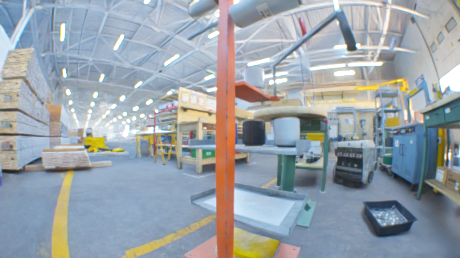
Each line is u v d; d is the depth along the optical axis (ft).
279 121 1.802
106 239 1.976
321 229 2.617
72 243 1.388
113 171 7.452
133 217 3.057
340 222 2.710
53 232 1.270
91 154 12.696
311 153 5.740
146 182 6.082
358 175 4.530
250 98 2.198
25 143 3.606
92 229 2.102
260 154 19.530
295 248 2.108
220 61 1.604
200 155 8.232
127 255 1.756
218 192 1.622
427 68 7.400
